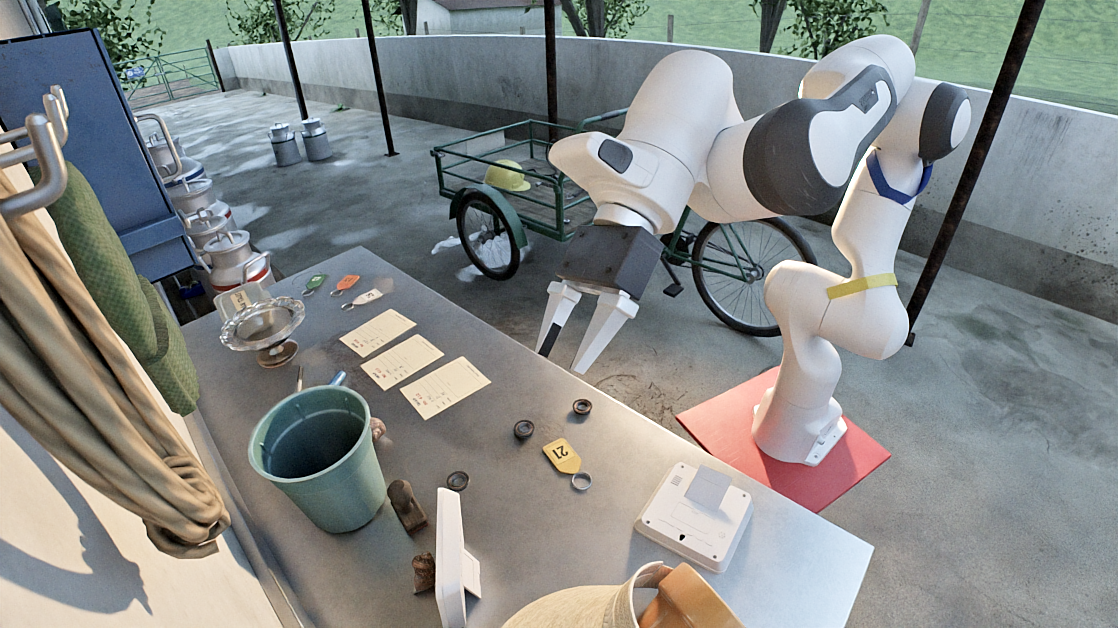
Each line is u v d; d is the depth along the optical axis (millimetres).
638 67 3855
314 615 516
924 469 1619
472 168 4507
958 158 2589
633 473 699
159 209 575
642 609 531
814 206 375
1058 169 2239
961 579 1265
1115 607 1123
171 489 169
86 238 293
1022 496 1478
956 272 2835
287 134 4782
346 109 7551
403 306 1071
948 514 1455
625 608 397
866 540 1411
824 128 350
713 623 393
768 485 859
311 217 3687
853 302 695
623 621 387
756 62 3190
